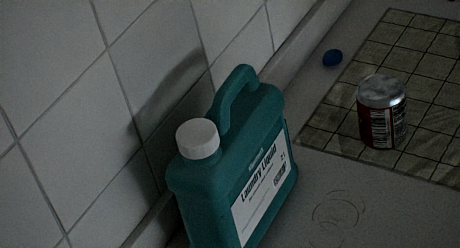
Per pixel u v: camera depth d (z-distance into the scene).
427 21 1.332
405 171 1.112
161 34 0.995
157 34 0.988
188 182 0.941
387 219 1.061
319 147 1.173
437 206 1.061
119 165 0.989
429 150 1.132
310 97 1.254
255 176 1.012
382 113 1.092
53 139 0.877
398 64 1.270
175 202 1.088
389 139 1.126
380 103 1.085
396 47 1.299
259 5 1.177
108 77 0.929
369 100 1.093
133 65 0.963
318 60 1.313
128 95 0.969
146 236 1.049
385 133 1.117
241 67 0.991
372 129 1.119
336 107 1.226
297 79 1.289
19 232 0.869
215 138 0.926
